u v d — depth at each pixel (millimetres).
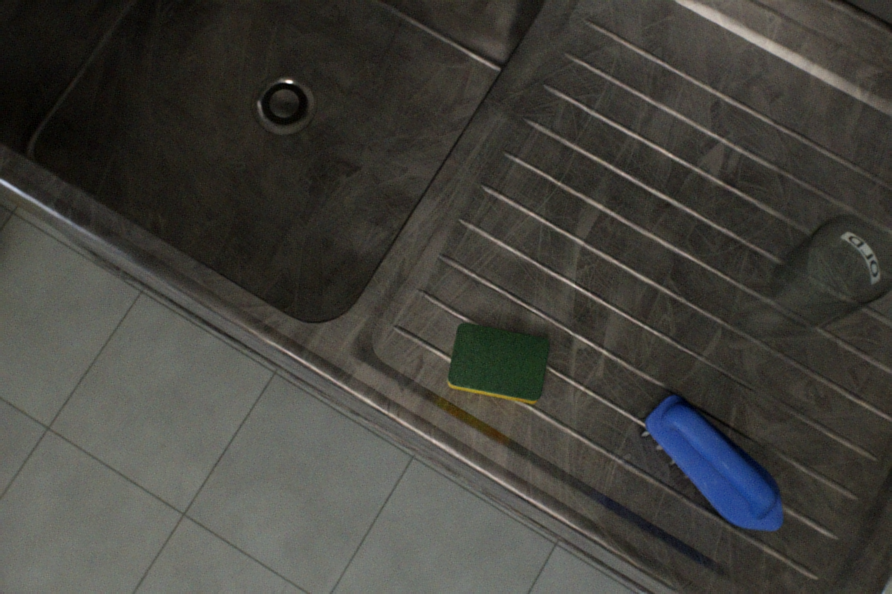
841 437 1105
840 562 1079
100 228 1149
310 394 2011
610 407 1113
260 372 2020
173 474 1976
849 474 1099
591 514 1083
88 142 1471
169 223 1445
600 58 1204
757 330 1133
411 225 1152
